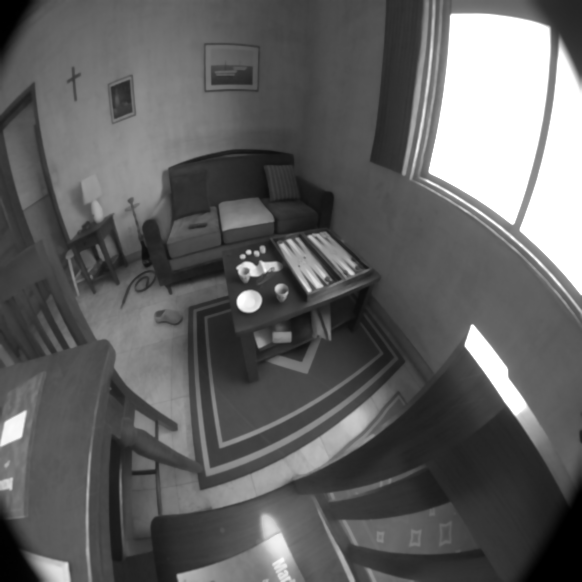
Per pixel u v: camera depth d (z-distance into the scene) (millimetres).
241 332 660
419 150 770
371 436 126
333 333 1208
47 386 101
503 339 414
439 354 816
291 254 1035
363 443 125
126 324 1080
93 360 169
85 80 520
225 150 1669
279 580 159
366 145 1109
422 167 812
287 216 1520
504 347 406
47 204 1034
